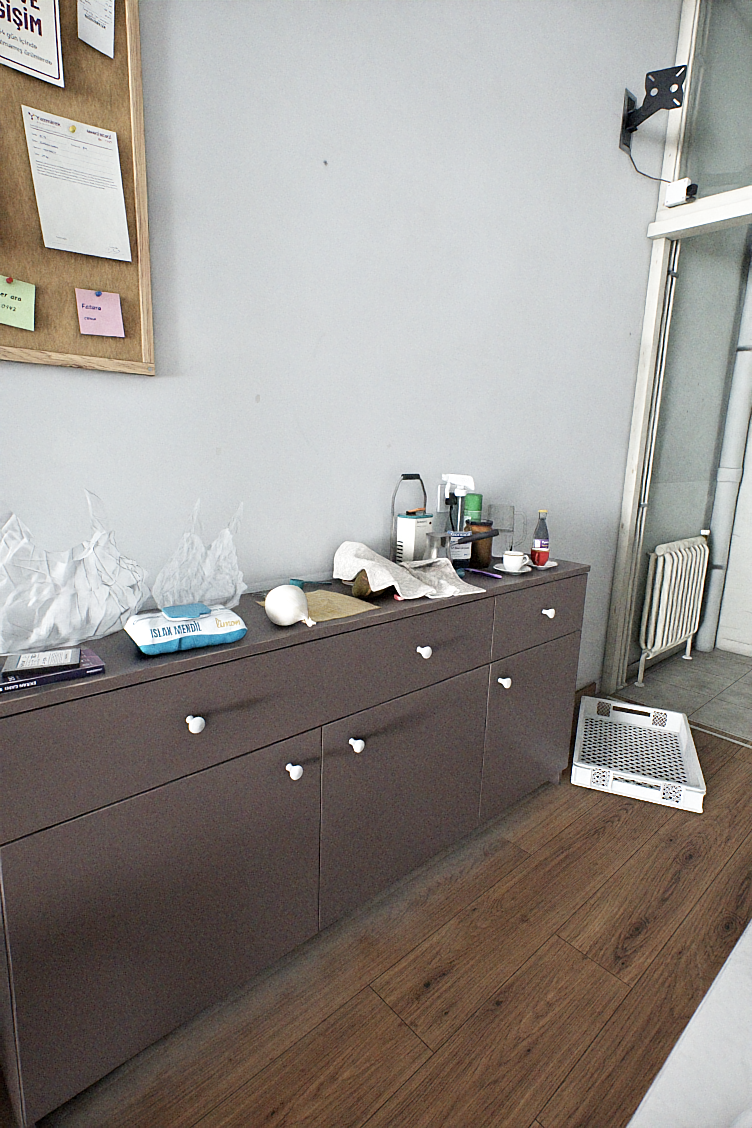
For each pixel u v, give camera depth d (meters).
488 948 1.387
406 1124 1.027
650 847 1.759
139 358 1.153
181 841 1.043
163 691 0.971
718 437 3.370
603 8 1.976
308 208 1.358
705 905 1.543
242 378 1.317
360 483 1.605
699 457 3.228
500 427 1.984
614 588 2.758
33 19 0.953
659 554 2.864
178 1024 1.106
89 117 1.031
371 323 1.538
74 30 0.996
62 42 0.988
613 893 1.572
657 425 2.803
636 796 1.993
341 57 1.351
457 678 1.519
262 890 1.190
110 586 1.056
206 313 1.238
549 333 2.083
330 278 1.430
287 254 1.341
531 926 1.454
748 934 0.525
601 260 2.230
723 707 2.745
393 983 1.289
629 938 1.430
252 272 1.292
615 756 2.261
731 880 1.637
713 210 2.244
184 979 1.098
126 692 0.929
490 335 1.868
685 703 2.773
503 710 1.697
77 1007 0.964
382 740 1.362
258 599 1.361
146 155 1.110
